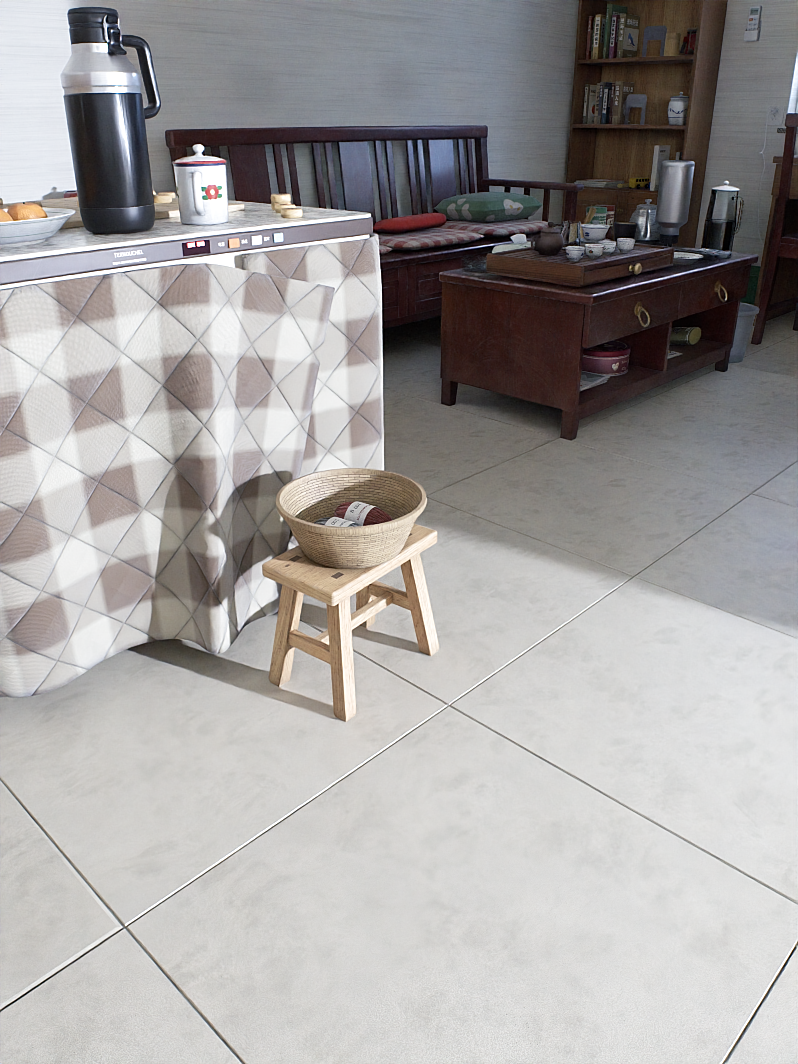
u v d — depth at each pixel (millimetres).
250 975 940
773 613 1628
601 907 1020
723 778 1220
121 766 1251
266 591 1571
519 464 2335
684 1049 856
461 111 3921
